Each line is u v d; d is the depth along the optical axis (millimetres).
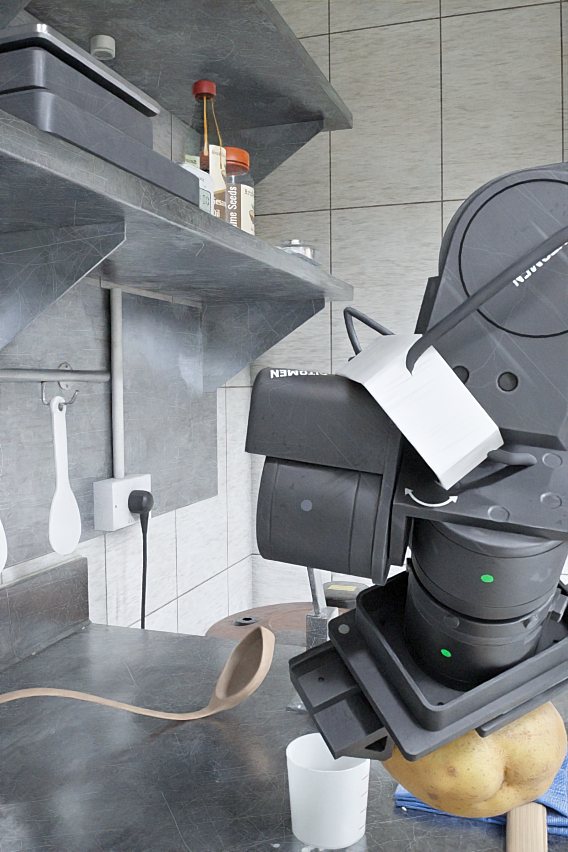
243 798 649
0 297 812
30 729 781
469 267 236
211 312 1540
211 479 1602
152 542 1361
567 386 231
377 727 330
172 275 1143
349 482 266
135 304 1293
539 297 232
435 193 1646
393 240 1682
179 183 817
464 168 1624
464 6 1603
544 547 247
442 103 1630
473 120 1612
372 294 1704
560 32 1544
